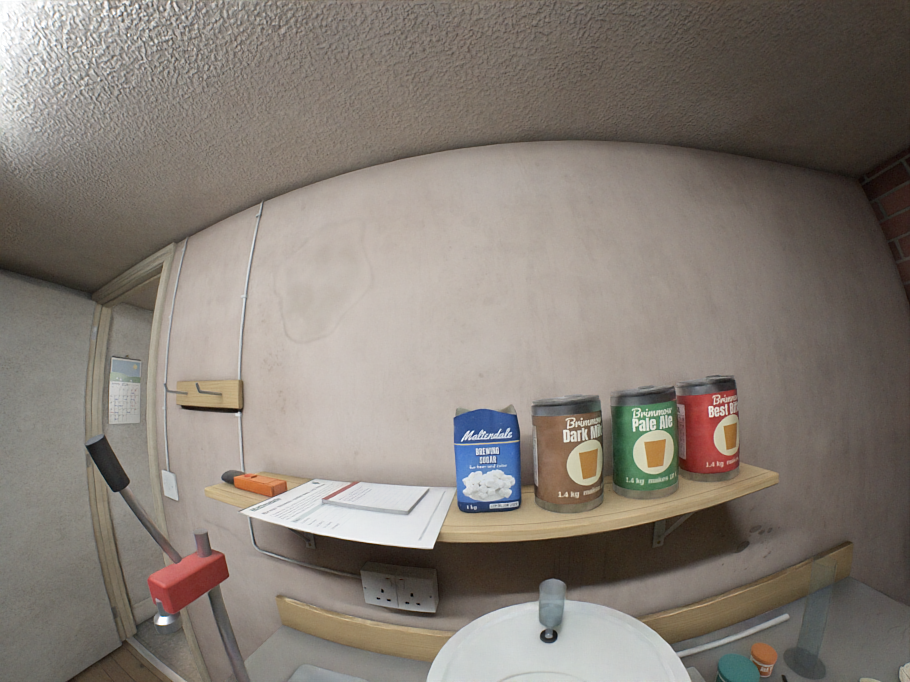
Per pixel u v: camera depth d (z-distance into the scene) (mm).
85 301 830
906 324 265
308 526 301
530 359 486
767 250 411
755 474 249
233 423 581
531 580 416
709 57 254
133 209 525
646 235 478
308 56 313
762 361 387
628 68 329
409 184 591
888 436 252
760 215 424
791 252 394
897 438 241
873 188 305
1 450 397
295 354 573
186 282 703
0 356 435
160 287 722
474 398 493
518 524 306
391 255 567
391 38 308
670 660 149
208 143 428
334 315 569
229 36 236
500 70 377
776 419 360
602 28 267
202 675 464
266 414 565
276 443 550
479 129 526
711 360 417
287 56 303
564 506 316
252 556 519
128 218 550
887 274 298
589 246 497
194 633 512
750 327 404
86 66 166
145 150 373
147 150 375
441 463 484
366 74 372
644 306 460
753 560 315
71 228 474
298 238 625
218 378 610
